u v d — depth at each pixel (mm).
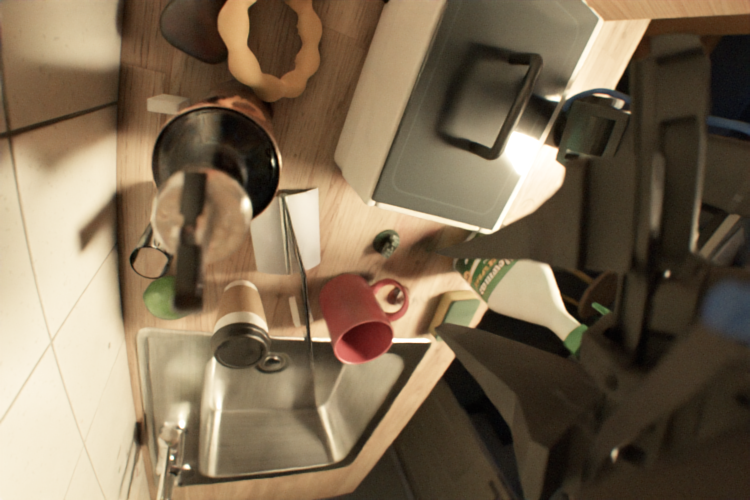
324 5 261
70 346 221
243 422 781
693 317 53
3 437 142
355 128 278
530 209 488
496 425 2796
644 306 69
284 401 836
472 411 2985
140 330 381
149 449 520
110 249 292
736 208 190
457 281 523
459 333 147
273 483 750
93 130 212
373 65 261
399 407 705
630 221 64
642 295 69
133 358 402
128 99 250
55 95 156
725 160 190
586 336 84
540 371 118
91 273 251
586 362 83
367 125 253
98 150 228
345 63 295
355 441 739
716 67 1651
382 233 418
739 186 186
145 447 517
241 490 724
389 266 456
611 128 263
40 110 145
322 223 385
